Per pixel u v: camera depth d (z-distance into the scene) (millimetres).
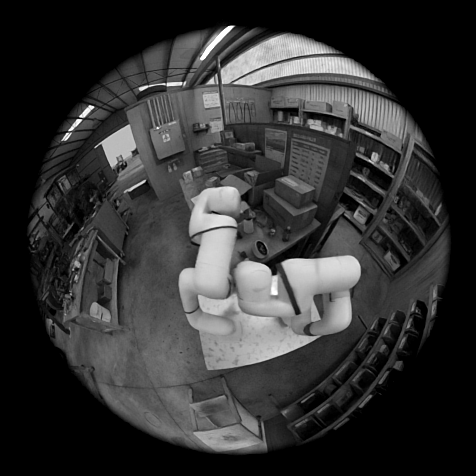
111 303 1042
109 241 1437
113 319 905
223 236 287
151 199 3061
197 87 1256
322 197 683
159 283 1491
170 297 1369
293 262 244
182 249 1830
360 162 1348
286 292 231
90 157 4202
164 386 616
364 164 1291
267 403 527
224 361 478
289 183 652
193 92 1332
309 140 537
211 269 255
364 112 645
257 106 2095
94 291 1315
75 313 346
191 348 987
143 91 857
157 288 1444
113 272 1361
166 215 2430
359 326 852
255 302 245
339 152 422
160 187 2592
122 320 1092
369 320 842
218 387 696
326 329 222
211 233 285
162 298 1357
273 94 1912
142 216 2568
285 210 672
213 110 1858
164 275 1567
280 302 241
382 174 1071
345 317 196
